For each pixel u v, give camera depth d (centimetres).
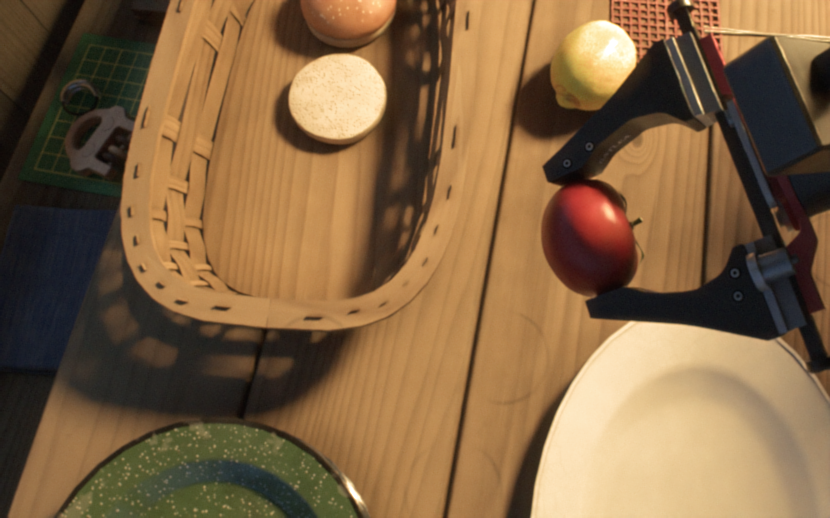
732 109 31.4
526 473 59.4
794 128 23.3
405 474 58.9
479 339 63.7
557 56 69.6
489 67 74.7
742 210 69.6
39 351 87.2
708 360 61.4
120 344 61.8
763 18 78.8
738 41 77.4
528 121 72.4
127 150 99.4
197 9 68.0
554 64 69.7
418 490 58.4
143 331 62.4
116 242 65.5
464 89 64.0
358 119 69.1
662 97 34.2
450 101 63.4
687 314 32.2
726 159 71.7
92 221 94.3
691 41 34.2
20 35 113.9
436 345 63.2
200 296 55.6
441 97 70.8
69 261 92.0
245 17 75.8
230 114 70.7
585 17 77.7
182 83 65.8
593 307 34.3
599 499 58.1
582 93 68.3
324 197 67.7
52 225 93.8
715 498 58.5
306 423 60.1
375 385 61.6
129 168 59.5
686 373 61.4
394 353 62.8
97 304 63.1
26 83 117.3
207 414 60.0
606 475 58.9
